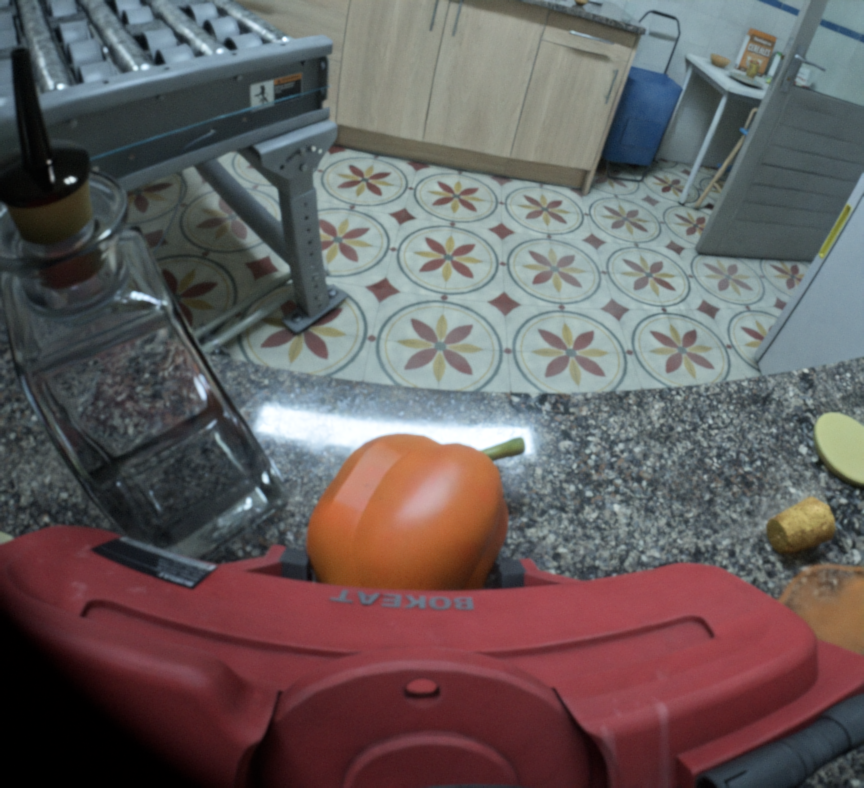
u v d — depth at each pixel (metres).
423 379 0.973
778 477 0.224
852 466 0.233
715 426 0.253
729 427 0.255
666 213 2.304
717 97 2.910
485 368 1.089
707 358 1.420
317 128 0.839
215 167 1.006
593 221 2.005
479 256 1.514
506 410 0.218
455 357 1.082
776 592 0.150
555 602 0.079
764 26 2.815
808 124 1.905
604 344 1.340
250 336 0.818
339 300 1.045
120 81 0.415
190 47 0.648
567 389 1.125
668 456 0.223
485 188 1.930
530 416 0.220
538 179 2.141
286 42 0.736
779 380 0.310
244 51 0.643
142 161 0.496
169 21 0.672
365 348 0.975
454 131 1.844
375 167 1.733
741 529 0.185
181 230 0.951
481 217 1.728
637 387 1.213
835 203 2.154
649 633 0.069
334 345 0.935
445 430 0.191
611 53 1.943
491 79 1.814
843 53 2.655
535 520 0.162
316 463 0.141
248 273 0.977
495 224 1.722
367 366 0.929
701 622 0.073
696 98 2.862
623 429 0.233
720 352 1.466
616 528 0.171
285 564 0.072
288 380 0.172
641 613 0.076
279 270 1.049
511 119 1.911
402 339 1.058
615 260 1.789
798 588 0.153
